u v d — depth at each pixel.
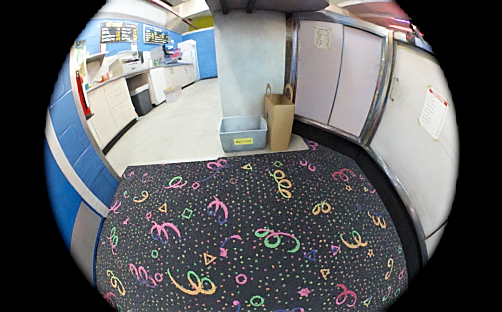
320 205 0.526
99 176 0.392
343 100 0.625
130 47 1.167
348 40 0.378
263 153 0.841
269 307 0.199
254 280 0.296
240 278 0.303
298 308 0.177
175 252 0.355
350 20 0.263
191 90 2.976
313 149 0.862
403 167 0.321
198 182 0.659
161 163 0.775
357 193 0.540
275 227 0.467
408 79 0.183
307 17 0.410
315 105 0.764
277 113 0.673
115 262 0.181
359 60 0.411
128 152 0.897
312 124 0.842
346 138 0.708
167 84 2.395
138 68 1.319
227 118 0.902
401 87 0.253
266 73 0.766
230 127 0.954
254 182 0.660
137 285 0.153
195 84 3.973
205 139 0.995
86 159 0.286
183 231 0.438
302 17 0.427
